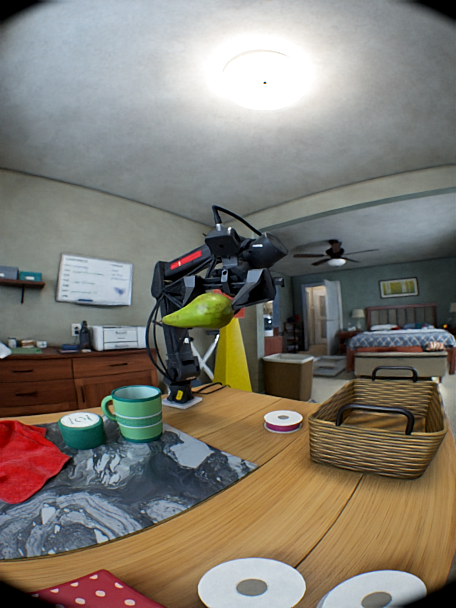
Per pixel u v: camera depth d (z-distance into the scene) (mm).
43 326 1362
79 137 985
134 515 134
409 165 1236
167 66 543
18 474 142
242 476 231
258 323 2296
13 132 709
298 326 5776
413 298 4118
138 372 1447
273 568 56
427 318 3789
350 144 1152
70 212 1542
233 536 113
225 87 632
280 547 92
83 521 103
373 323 4594
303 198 2011
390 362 2303
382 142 1054
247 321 2357
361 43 279
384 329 3815
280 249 381
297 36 325
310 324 6926
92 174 1453
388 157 1207
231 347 1602
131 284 1940
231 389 683
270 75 542
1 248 1138
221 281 352
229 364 1562
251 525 131
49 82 436
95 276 1703
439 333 2475
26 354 950
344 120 921
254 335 2284
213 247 358
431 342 2176
